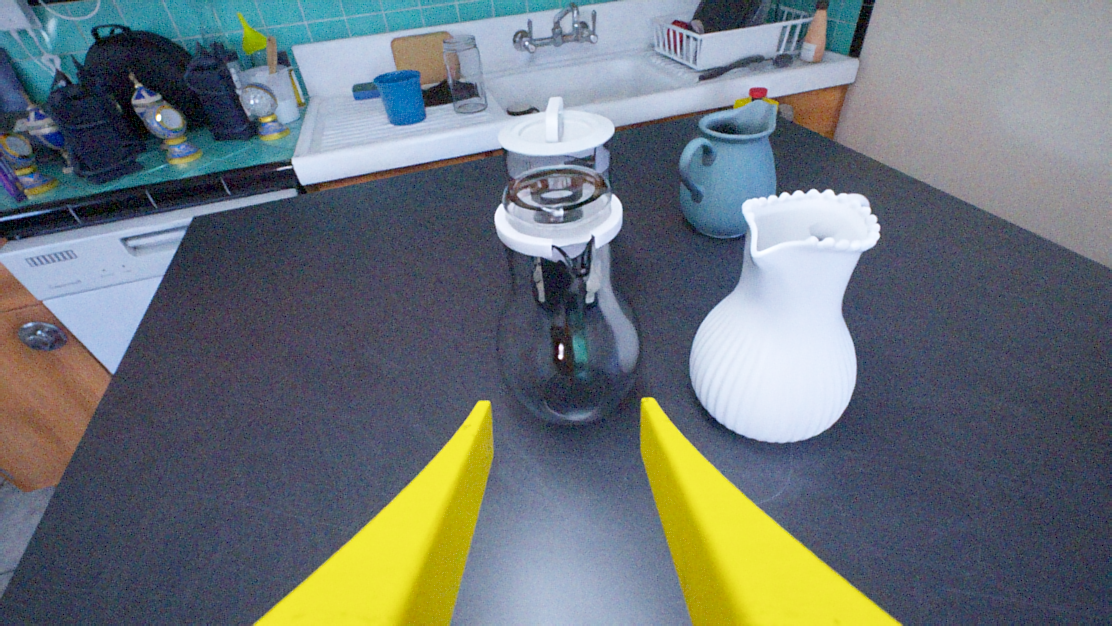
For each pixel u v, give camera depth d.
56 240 1.075
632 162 1.050
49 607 0.434
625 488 0.481
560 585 0.417
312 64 1.502
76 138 1.088
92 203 1.078
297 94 1.463
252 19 1.422
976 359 0.572
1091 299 0.634
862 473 0.475
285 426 0.570
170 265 0.864
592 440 0.525
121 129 1.245
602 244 0.397
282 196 1.163
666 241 0.808
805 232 0.457
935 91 1.259
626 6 1.665
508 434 0.539
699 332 0.521
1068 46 0.989
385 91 1.245
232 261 0.859
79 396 1.354
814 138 1.077
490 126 1.234
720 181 0.730
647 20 1.711
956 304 0.645
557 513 0.466
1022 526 0.427
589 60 1.702
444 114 1.362
